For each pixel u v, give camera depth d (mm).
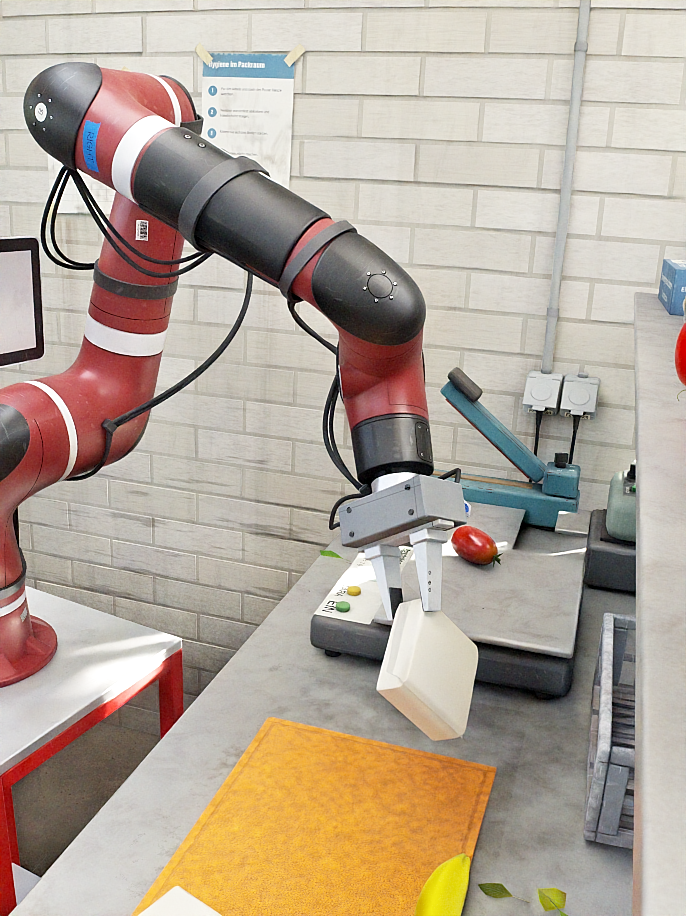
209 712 1060
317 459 2034
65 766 2283
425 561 841
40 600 1352
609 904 794
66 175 977
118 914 759
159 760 968
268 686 1121
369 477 902
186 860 820
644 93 1613
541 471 1656
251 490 2109
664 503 525
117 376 1144
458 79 1705
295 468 2057
